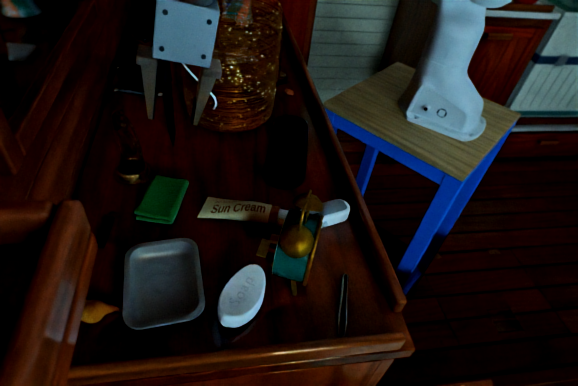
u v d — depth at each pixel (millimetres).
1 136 394
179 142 778
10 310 209
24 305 180
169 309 511
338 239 630
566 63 1932
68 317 210
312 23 1444
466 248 1806
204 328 500
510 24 1706
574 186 2228
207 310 518
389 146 918
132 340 480
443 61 877
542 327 1538
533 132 2177
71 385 431
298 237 461
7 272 225
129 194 661
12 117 438
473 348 1446
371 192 2030
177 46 453
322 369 507
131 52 918
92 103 777
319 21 2038
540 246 1867
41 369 171
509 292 1647
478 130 941
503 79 1885
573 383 696
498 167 2296
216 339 491
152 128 804
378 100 1022
